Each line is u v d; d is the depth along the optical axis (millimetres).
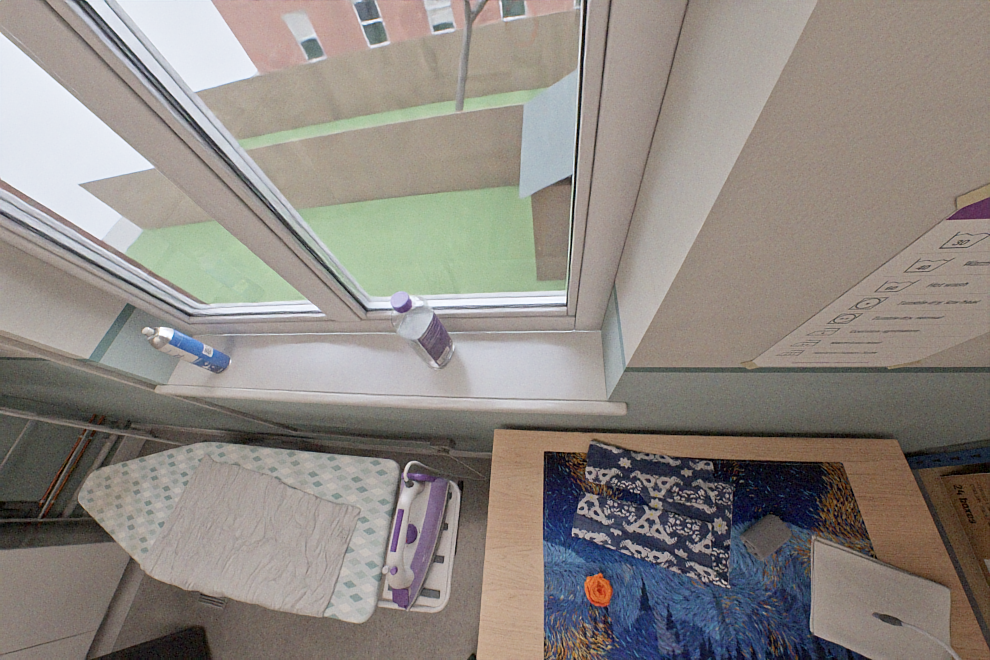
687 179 245
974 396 471
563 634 628
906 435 728
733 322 334
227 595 720
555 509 744
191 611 1495
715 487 699
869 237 216
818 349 368
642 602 632
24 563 1175
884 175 175
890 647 527
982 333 307
